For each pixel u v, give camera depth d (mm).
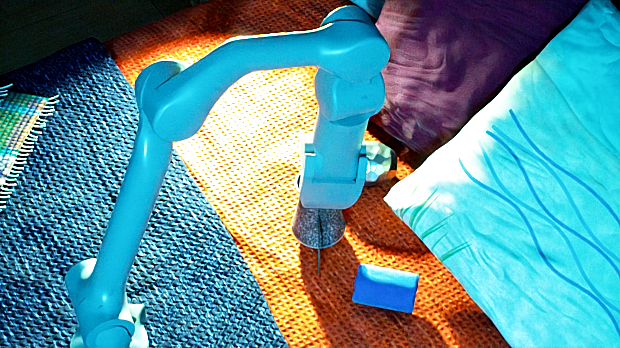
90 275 1449
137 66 1947
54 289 1625
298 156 1811
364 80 1326
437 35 1706
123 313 1446
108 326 1436
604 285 1450
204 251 1667
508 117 1548
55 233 1692
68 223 1705
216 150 1824
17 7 2991
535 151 1519
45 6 2995
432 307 1619
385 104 1792
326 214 1626
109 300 1438
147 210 1354
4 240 1683
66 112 1857
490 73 1649
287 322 1600
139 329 1558
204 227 1697
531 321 1500
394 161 1740
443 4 1710
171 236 1688
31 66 1952
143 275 1643
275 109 1882
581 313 1462
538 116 1526
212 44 1981
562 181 1491
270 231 1708
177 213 1714
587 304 1459
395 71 1766
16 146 1796
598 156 1476
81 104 1868
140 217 1357
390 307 1586
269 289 1637
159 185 1334
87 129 1832
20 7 2991
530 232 1506
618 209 1454
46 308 1604
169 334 1577
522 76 1557
